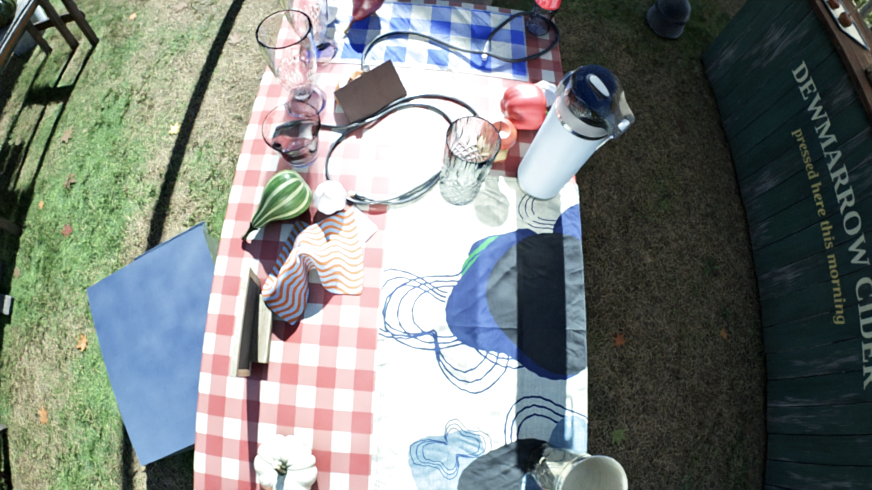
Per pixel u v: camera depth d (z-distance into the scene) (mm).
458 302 604
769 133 1580
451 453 536
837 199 1188
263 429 518
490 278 620
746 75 1708
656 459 1388
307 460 481
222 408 519
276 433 518
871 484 768
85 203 1454
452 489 519
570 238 653
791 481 1198
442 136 688
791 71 1393
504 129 628
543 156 552
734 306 1625
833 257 1204
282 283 542
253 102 1686
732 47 1791
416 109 700
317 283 591
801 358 1318
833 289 1191
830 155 1216
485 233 641
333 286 586
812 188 1327
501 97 728
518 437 551
